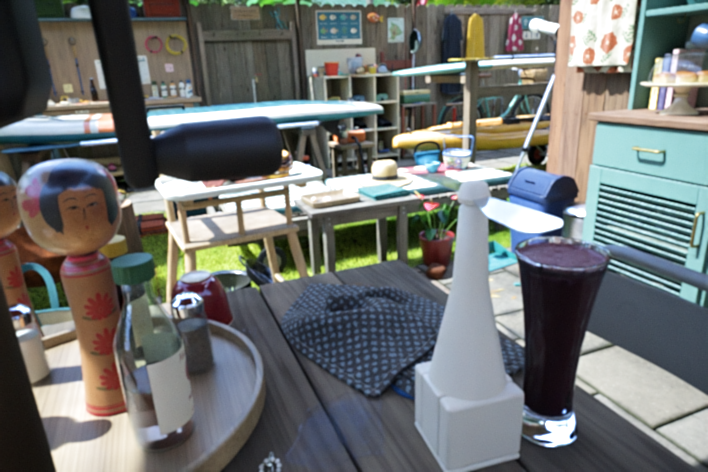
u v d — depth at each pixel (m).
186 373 0.433
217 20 5.448
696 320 0.700
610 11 2.331
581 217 2.421
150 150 0.187
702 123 1.647
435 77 4.491
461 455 0.421
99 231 0.426
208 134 0.194
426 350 0.581
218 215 1.839
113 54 0.165
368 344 0.588
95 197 0.417
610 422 0.482
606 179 2.053
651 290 0.757
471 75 3.999
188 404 0.436
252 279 2.362
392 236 3.313
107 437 0.452
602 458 0.439
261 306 0.752
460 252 0.398
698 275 0.681
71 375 0.549
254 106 3.596
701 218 1.715
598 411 0.498
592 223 2.156
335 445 0.468
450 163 3.495
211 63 5.548
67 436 0.455
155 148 0.191
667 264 0.722
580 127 2.707
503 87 4.166
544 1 18.526
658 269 0.731
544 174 2.718
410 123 6.495
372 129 5.777
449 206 2.836
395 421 0.496
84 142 3.017
